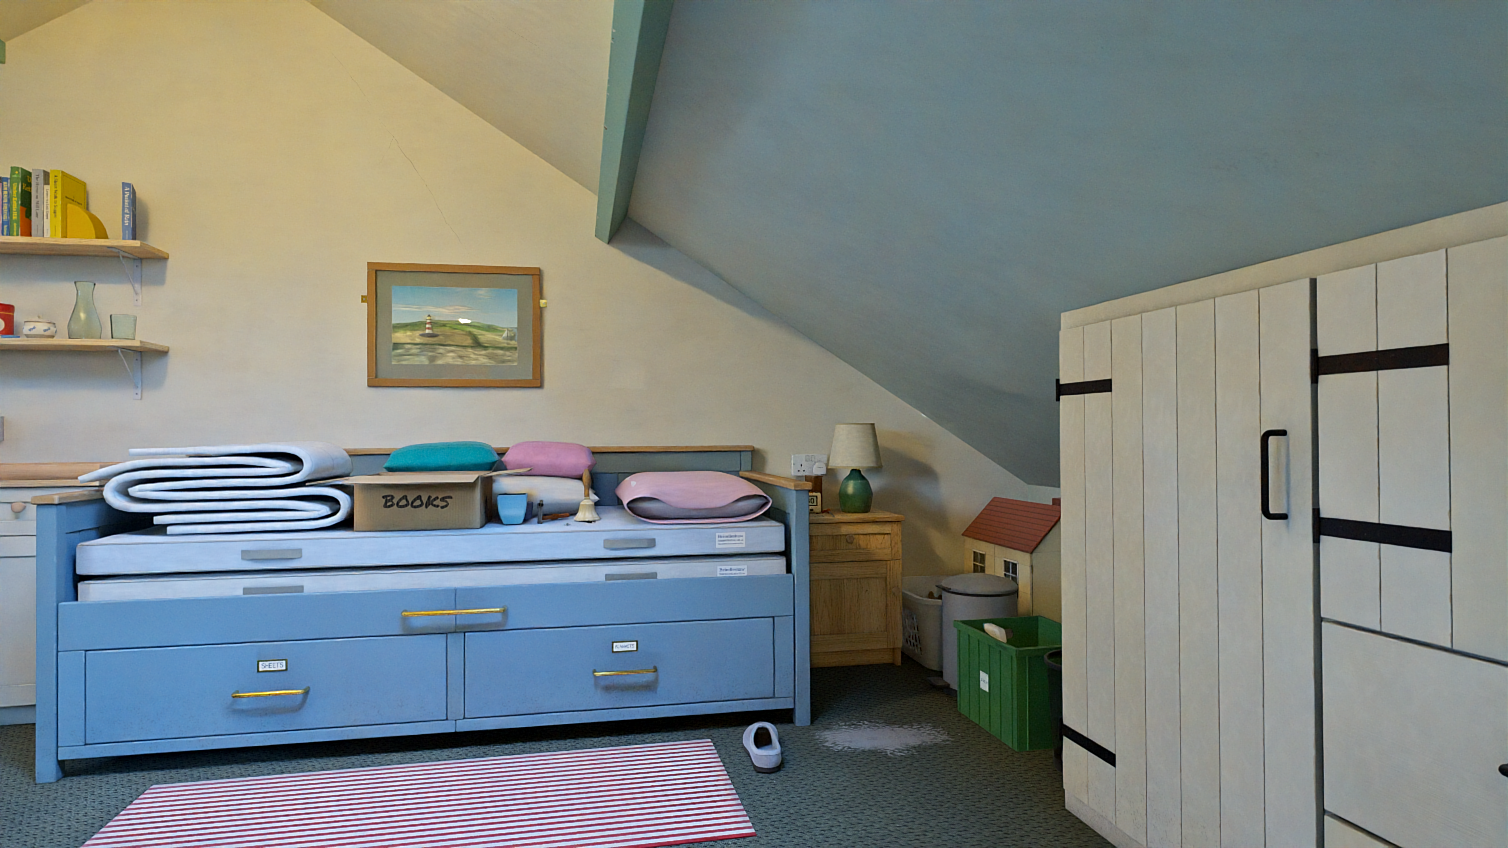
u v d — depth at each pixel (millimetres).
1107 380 1792
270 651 2275
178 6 3088
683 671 2492
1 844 1845
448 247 3263
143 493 2333
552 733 2512
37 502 2164
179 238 3081
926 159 1726
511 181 3312
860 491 3307
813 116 1825
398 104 3233
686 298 3442
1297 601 1322
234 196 3118
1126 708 1737
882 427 3601
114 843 1838
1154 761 1653
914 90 1533
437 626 2360
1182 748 1576
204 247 3097
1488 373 1044
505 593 2396
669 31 1839
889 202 1994
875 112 1672
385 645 2332
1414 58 948
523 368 3302
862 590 3186
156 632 2223
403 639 2341
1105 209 1537
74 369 3010
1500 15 856
